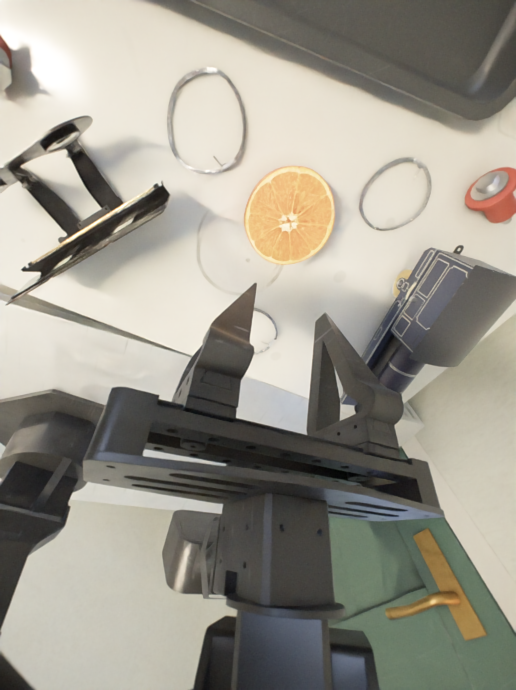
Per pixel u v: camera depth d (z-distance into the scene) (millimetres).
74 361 409
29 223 236
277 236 232
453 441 573
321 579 97
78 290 275
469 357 592
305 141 220
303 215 224
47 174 217
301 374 372
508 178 226
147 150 214
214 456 121
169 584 147
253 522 106
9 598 299
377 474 130
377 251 280
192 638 1038
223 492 111
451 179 247
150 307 293
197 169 221
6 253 248
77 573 1041
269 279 287
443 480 569
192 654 1006
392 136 224
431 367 387
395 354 297
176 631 1034
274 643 85
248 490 103
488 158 239
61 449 419
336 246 273
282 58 191
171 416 95
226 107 203
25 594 947
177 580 146
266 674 81
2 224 234
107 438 83
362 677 86
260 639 86
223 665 93
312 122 213
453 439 574
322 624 85
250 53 188
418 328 260
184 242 257
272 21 160
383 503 109
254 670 82
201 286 284
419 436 643
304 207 220
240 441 103
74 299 280
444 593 485
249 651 85
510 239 285
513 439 486
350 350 163
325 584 96
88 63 184
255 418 525
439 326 240
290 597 90
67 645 902
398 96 209
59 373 419
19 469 404
